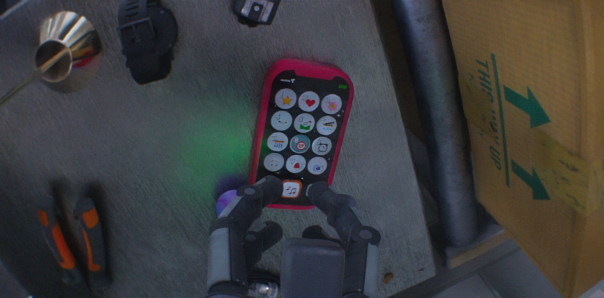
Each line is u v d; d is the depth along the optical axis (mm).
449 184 464
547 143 278
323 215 440
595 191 246
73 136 342
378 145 415
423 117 435
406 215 465
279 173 383
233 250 204
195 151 377
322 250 119
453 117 419
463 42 351
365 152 416
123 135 354
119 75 329
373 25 358
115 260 413
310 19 345
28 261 389
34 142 334
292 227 439
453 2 334
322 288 117
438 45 379
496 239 535
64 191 364
